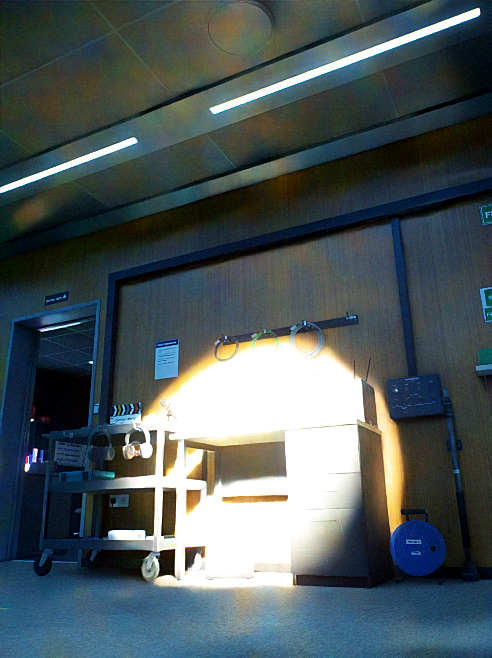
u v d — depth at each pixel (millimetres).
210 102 3404
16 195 4350
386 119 3621
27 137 3728
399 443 3221
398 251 3533
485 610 1973
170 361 4131
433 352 3280
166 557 3695
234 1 2765
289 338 3683
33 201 4486
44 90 3320
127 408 4033
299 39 2996
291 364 3678
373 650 1437
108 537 3350
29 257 5229
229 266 4138
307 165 4040
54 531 5247
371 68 3165
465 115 3557
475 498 2963
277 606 2137
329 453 2826
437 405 3126
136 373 4252
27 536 4961
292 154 3916
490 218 3339
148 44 3010
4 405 4813
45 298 4958
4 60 3098
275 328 3810
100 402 4252
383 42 2988
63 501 5406
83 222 4768
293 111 3533
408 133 3717
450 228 3447
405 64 3176
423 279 3433
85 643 1575
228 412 3792
